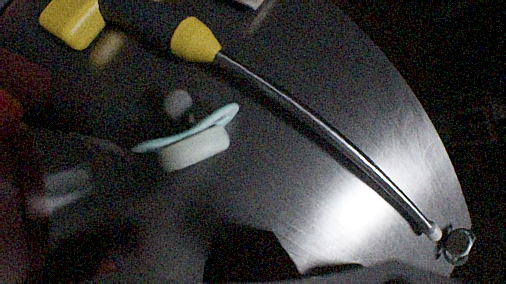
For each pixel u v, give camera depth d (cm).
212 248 10.1
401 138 12.9
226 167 10.3
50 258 5.1
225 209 10.3
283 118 10.9
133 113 9.4
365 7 123.3
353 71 12.1
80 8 6.2
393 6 133.5
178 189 9.8
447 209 14.9
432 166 14.0
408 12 139.5
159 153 6.6
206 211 10.1
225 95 10.3
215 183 10.2
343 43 12.0
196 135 6.5
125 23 7.6
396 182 12.7
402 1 139.1
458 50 169.3
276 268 7.1
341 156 11.6
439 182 14.3
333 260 11.5
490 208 85.3
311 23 11.5
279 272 6.8
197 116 10.1
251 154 10.6
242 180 10.5
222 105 10.3
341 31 12.0
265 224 10.7
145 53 9.5
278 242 9.2
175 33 7.5
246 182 10.5
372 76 12.4
